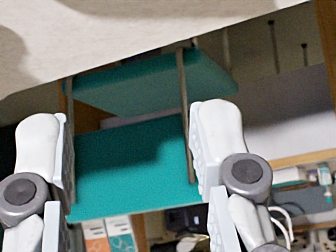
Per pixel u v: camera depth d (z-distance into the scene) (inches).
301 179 73.25
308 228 146.28
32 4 10.17
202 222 97.95
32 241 5.10
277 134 84.36
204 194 6.06
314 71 83.01
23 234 5.19
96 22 11.25
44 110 141.03
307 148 82.03
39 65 13.15
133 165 61.34
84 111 96.14
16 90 14.69
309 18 104.35
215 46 112.39
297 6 98.39
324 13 73.80
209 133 5.91
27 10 10.37
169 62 63.26
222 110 6.08
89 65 13.56
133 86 67.94
